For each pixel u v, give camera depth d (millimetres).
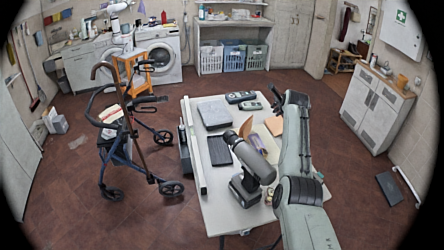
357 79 1882
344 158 1789
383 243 966
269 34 3008
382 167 1631
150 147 1918
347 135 2069
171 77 2851
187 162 1586
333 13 2441
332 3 2328
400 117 1414
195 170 777
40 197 1267
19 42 1550
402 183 1405
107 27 2648
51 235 1011
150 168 1714
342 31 3165
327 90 2916
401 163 1516
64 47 2189
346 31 3149
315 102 2614
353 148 1895
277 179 741
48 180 1444
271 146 878
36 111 2136
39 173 1484
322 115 2376
